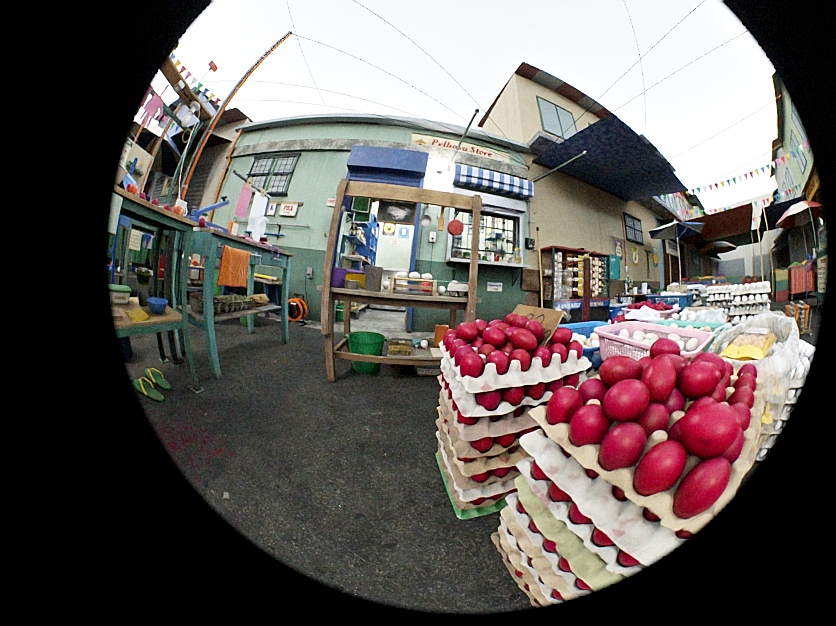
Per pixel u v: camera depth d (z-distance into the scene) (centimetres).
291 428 38.2
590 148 227.5
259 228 103.0
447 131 278.8
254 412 33.9
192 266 96.8
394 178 246.2
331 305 91.5
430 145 271.8
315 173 221.2
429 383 107.0
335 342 148.7
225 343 65.7
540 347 36.8
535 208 310.8
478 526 18.6
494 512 23.4
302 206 212.3
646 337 53.0
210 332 38.0
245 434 21.1
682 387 10.6
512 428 29.2
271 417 37.5
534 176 319.9
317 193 220.4
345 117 226.6
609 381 18.0
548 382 33.6
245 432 21.9
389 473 35.3
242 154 173.6
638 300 377.5
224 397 28.4
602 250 348.9
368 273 99.3
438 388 101.7
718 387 7.2
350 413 62.3
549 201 321.8
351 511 16.3
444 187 271.9
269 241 192.3
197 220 40.8
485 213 284.5
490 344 39.3
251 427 26.0
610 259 322.7
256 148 184.1
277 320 159.4
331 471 28.1
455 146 282.9
